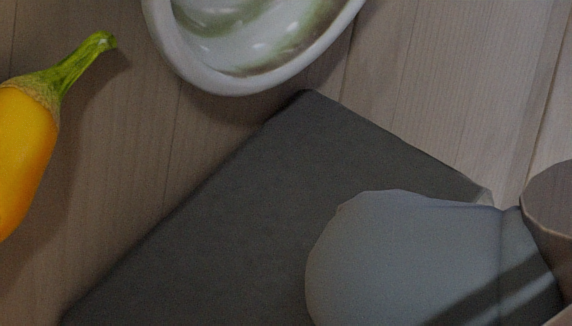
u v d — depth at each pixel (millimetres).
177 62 269
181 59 269
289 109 355
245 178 336
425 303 114
